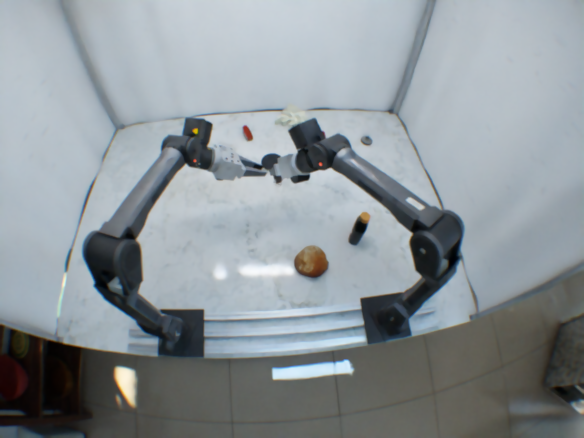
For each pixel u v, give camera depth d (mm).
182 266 794
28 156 575
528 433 982
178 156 496
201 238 849
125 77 945
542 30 368
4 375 657
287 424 1181
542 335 1383
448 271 401
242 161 728
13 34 386
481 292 735
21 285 517
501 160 620
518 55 479
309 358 1392
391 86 1135
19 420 522
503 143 604
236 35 881
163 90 1045
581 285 1579
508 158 591
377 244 861
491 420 1103
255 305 742
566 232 413
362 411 1223
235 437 1122
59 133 724
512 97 542
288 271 803
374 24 877
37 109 591
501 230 645
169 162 477
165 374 1283
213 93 1107
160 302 726
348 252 843
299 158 624
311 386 1305
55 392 956
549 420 992
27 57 479
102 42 775
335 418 1203
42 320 573
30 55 489
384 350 1417
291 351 676
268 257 825
